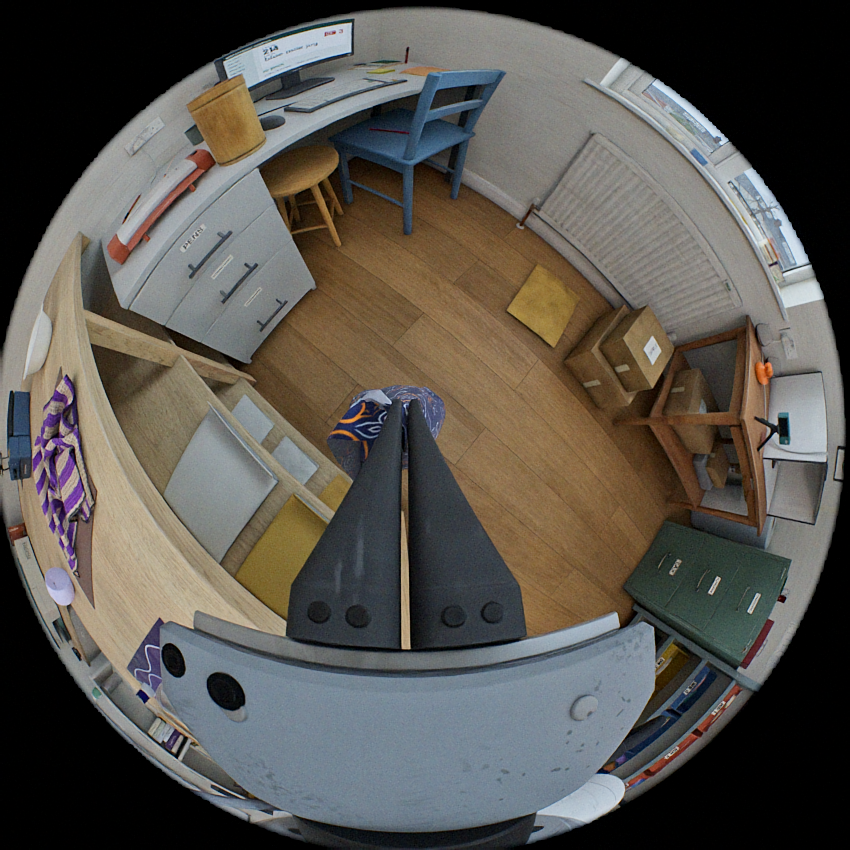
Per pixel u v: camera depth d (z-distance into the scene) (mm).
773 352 381
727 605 459
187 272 432
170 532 181
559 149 592
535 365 1128
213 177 309
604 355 918
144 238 279
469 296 1104
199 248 411
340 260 1060
